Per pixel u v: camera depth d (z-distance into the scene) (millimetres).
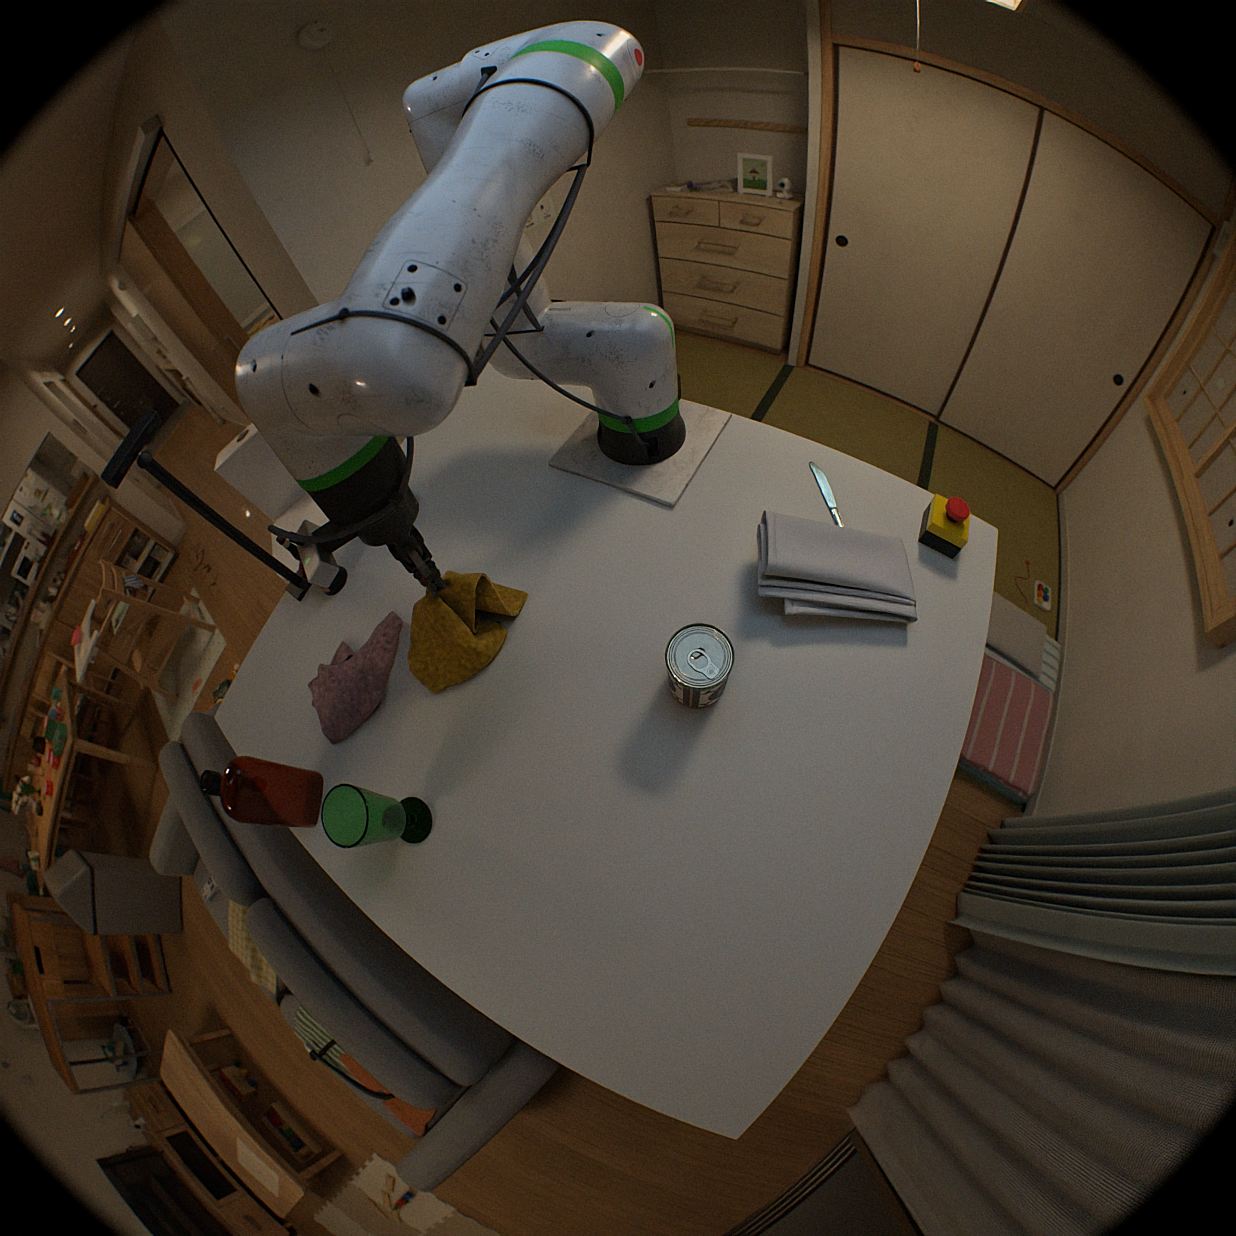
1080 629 1136
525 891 490
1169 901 258
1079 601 1187
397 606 682
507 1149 870
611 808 517
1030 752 1078
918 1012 903
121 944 1047
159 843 954
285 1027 1112
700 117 1183
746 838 478
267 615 1963
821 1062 906
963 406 1600
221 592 2137
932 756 470
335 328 180
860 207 1093
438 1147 538
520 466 756
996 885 899
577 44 139
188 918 1347
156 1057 901
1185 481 504
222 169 357
